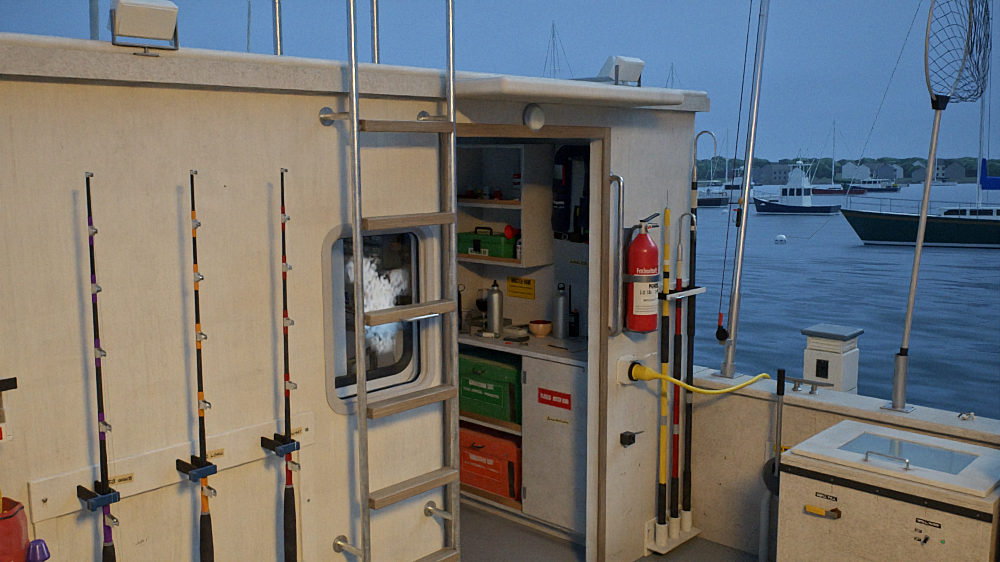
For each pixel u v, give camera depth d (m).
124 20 2.149
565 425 4.197
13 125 2.054
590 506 3.913
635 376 3.867
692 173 4.080
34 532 2.167
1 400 2.002
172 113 2.326
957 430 3.510
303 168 2.633
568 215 4.603
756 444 4.130
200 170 2.398
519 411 4.531
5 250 2.067
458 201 4.816
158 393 2.372
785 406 4.014
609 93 3.154
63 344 2.182
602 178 3.676
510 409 4.560
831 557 3.305
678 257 4.049
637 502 4.112
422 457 3.095
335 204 2.728
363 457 2.720
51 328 2.158
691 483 4.388
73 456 2.226
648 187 3.934
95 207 2.207
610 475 3.933
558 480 4.264
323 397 2.764
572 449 4.185
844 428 3.624
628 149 3.799
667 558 4.161
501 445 4.609
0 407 2.010
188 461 2.434
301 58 2.543
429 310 2.833
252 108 2.493
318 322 2.724
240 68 2.399
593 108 3.599
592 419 3.853
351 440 2.861
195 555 2.497
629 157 3.809
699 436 4.328
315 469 2.769
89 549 2.277
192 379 2.439
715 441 4.273
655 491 4.215
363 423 2.705
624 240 3.827
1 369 2.086
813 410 3.928
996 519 2.966
